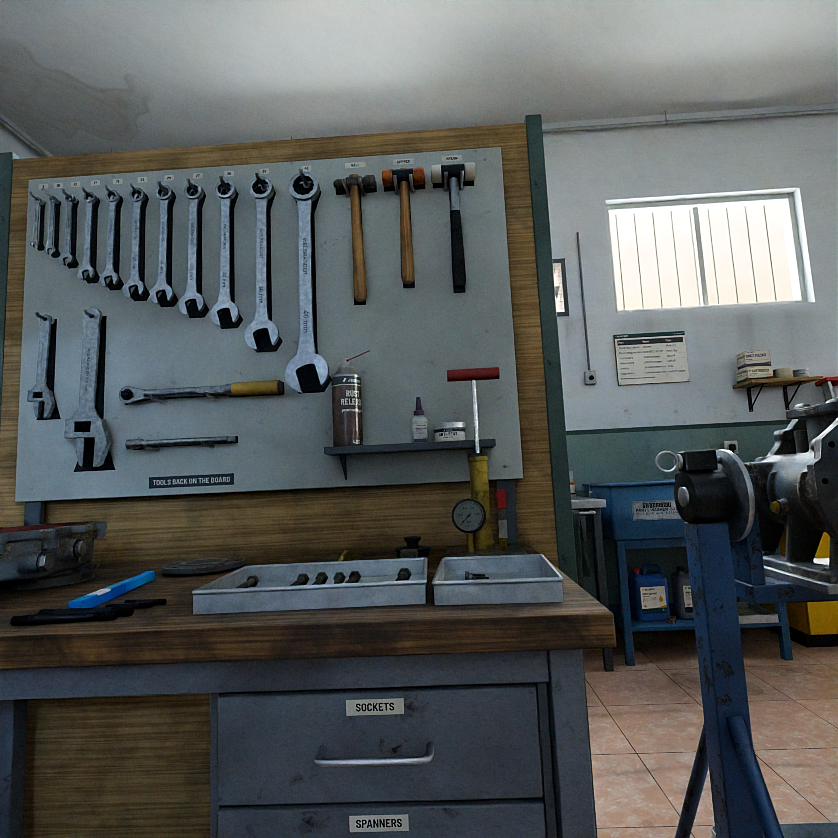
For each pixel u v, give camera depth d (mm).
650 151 3673
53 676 662
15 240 1347
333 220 1284
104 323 1278
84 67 3056
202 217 1299
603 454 3450
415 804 632
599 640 598
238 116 3519
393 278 1261
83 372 1236
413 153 1295
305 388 1239
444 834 622
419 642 606
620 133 3698
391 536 1223
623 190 3649
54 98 3283
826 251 3542
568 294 3582
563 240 3626
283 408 1236
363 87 3313
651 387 3487
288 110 3485
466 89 3372
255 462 1224
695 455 1040
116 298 1284
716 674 981
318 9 2753
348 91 3341
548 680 637
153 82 3192
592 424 3475
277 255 1279
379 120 3623
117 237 1302
